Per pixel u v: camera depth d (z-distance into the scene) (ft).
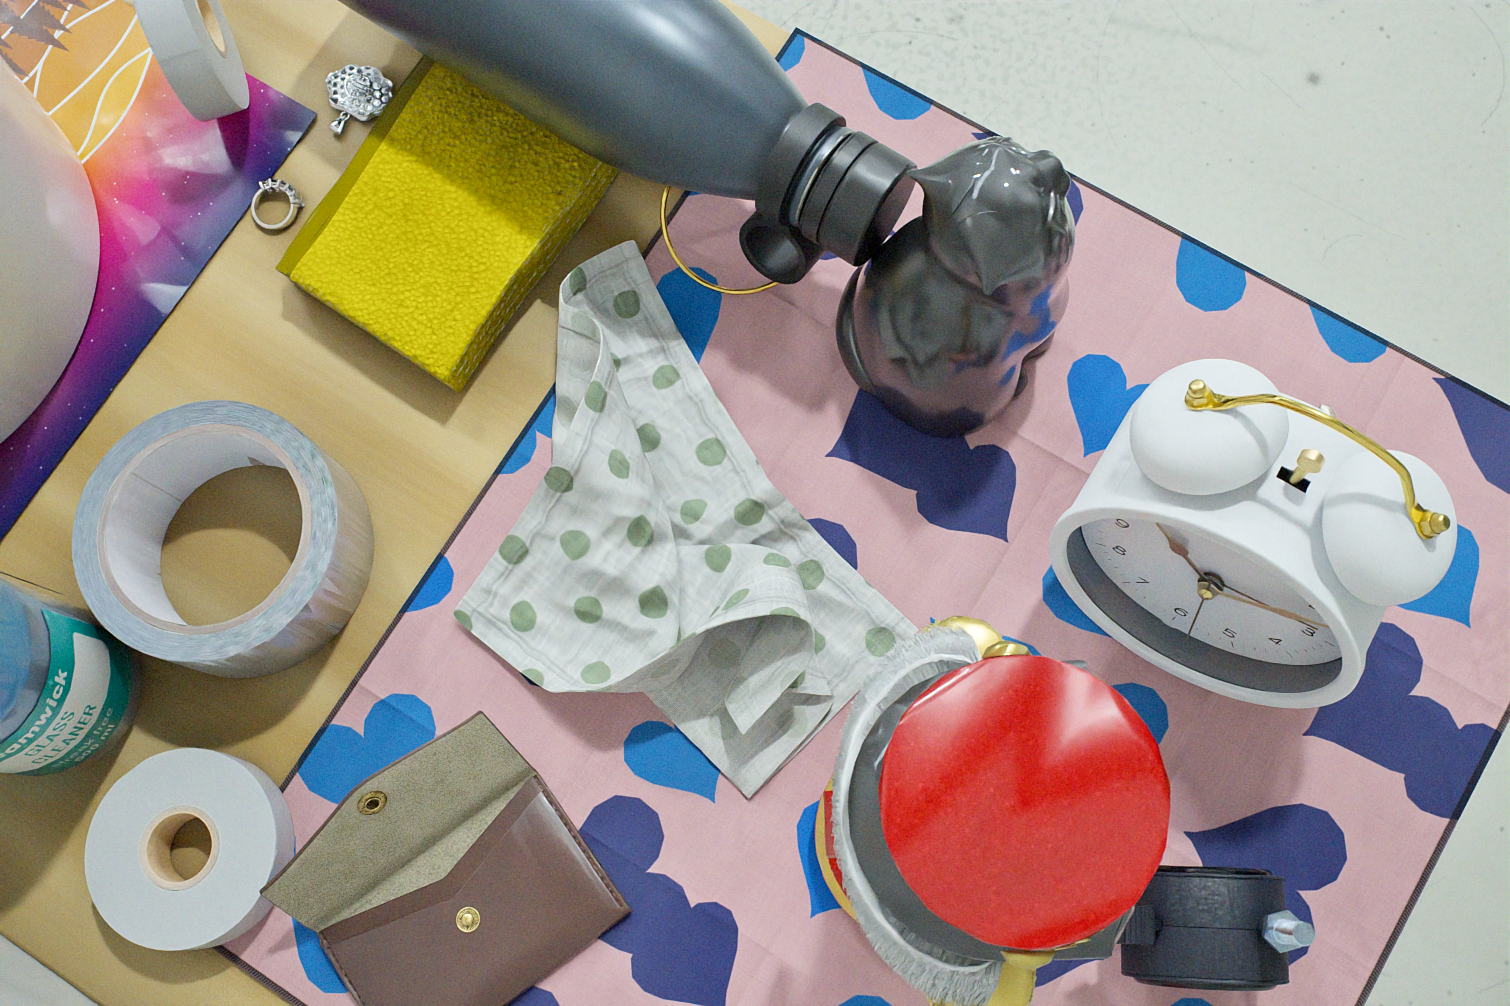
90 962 1.902
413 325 1.998
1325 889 1.851
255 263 2.127
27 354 1.984
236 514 2.038
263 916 1.889
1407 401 1.997
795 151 1.803
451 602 1.988
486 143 2.058
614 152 1.875
